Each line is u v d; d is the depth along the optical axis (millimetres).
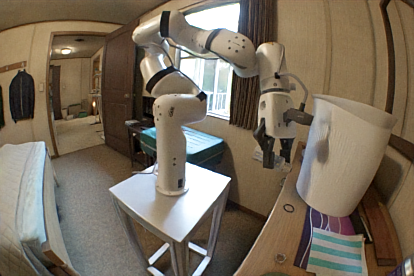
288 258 198
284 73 278
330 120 278
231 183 1407
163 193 454
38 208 362
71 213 913
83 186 1313
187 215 391
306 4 659
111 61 1836
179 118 398
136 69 2039
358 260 131
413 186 131
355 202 250
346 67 648
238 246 987
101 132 3034
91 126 3372
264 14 873
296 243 230
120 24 1933
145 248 868
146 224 361
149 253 835
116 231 938
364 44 503
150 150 1210
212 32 316
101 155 2063
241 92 1139
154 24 363
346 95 697
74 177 1400
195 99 440
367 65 540
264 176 1188
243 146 1253
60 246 391
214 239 695
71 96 4010
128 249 817
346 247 177
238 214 1341
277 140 1068
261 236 257
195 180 562
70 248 596
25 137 1101
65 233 691
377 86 502
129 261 723
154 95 432
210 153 1123
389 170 312
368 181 225
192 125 1550
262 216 1258
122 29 1586
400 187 202
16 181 347
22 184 379
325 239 217
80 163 1718
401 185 200
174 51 1495
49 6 561
